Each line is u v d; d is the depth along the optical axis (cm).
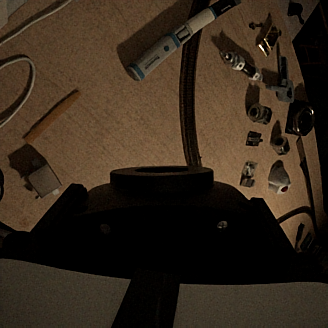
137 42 43.3
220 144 64.9
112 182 11.3
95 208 9.1
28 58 33.3
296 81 78.7
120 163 49.6
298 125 79.1
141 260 8.9
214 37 52.7
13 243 7.1
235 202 9.6
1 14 22.5
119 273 8.9
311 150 103.8
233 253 8.9
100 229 8.9
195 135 57.9
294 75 76.8
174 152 56.7
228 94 60.8
